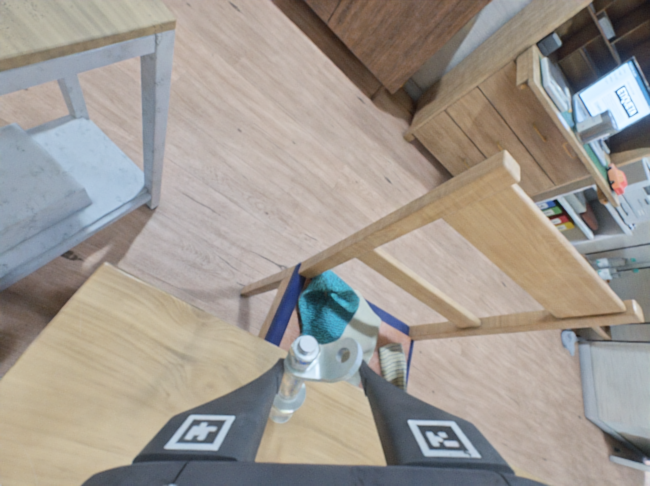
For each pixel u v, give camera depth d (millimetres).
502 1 1443
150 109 489
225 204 1050
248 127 1191
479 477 75
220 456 88
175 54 1093
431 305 572
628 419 2040
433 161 1942
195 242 958
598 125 1139
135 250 857
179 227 942
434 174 1907
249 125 1196
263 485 72
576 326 475
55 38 281
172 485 70
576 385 2275
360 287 1303
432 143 1756
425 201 355
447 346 1533
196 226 973
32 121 800
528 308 2159
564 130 1166
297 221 1206
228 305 965
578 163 1533
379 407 120
